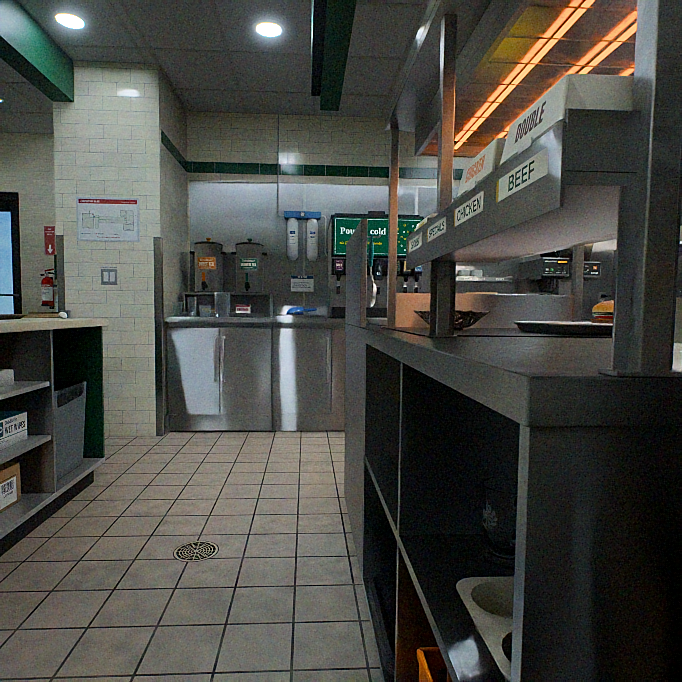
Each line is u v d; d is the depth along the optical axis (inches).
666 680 16.06
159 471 116.74
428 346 27.90
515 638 16.12
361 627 59.76
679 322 34.73
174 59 139.57
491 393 17.82
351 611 62.90
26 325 76.00
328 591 67.35
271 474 115.44
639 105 15.16
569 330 42.49
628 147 15.17
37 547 78.90
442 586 30.02
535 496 15.39
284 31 124.74
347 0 68.23
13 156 199.32
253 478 112.55
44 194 200.96
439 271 38.22
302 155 178.85
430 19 38.29
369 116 178.66
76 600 64.64
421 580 30.67
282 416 155.78
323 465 122.64
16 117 183.11
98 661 53.48
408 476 36.62
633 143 15.17
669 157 14.72
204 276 159.87
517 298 62.60
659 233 14.85
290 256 176.91
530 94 45.71
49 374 86.33
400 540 36.15
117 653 54.75
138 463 122.66
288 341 151.73
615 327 15.52
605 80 15.69
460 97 43.73
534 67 40.70
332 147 179.27
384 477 49.77
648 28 14.78
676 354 24.03
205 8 115.87
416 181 181.79
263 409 152.68
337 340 152.57
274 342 151.51
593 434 15.36
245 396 152.10
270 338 151.36
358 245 64.46
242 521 89.47
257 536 83.58
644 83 14.94
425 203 182.43
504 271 185.79
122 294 145.92
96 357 107.32
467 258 35.91
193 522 88.83
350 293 75.61
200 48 133.57
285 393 152.74
